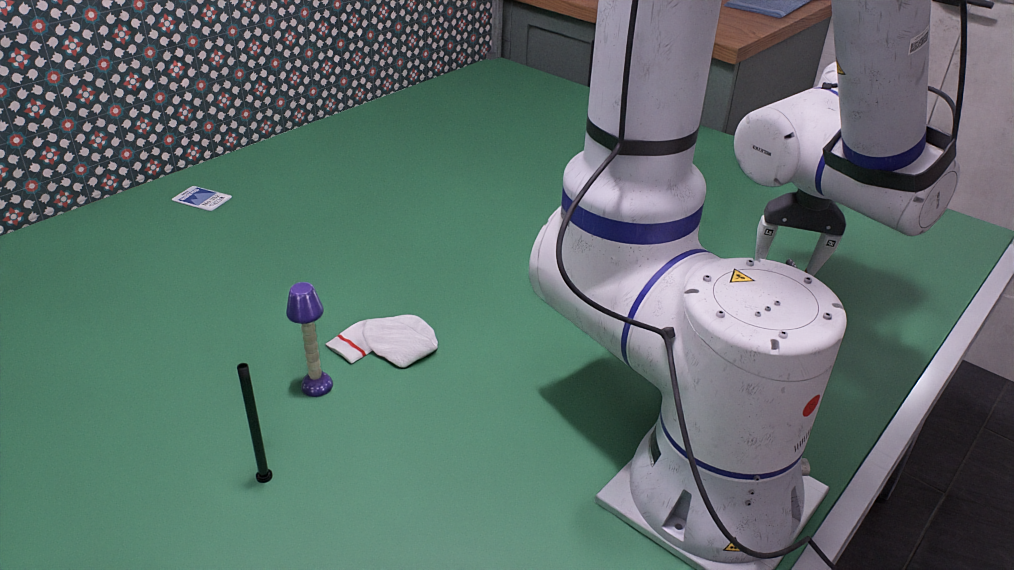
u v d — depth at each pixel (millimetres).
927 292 1351
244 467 992
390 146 1725
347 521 932
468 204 1536
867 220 1540
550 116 1882
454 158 1690
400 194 1558
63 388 1093
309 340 1055
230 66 1599
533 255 975
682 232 869
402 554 898
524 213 1516
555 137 1790
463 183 1602
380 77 1913
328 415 1069
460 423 1066
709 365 789
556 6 2105
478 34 2115
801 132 987
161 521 923
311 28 1709
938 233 1510
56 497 945
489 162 1681
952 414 2181
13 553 882
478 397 1107
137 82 1468
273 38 1648
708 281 828
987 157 2095
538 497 970
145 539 902
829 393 1139
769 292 817
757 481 846
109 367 1130
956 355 1223
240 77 1626
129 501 944
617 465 1016
